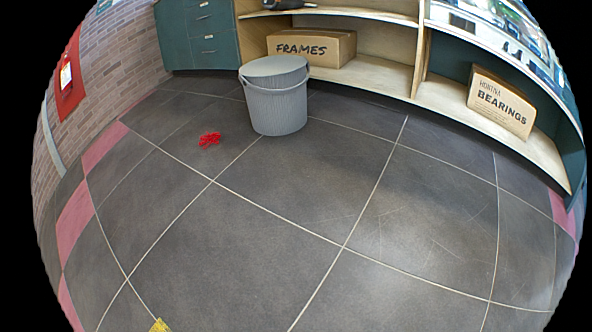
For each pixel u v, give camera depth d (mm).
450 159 814
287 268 565
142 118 1252
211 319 460
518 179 713
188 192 756
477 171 761
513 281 422
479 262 508
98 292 432
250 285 533
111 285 471
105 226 641
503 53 482
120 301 440
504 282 434
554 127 708
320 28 1259
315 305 494
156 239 619
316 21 1367
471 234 578
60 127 782
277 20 1315
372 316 462
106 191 782
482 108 830
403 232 615
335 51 1075
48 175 712
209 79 1540
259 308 490
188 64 1492
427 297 473
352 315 469
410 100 918
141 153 956
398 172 776
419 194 704
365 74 1103
